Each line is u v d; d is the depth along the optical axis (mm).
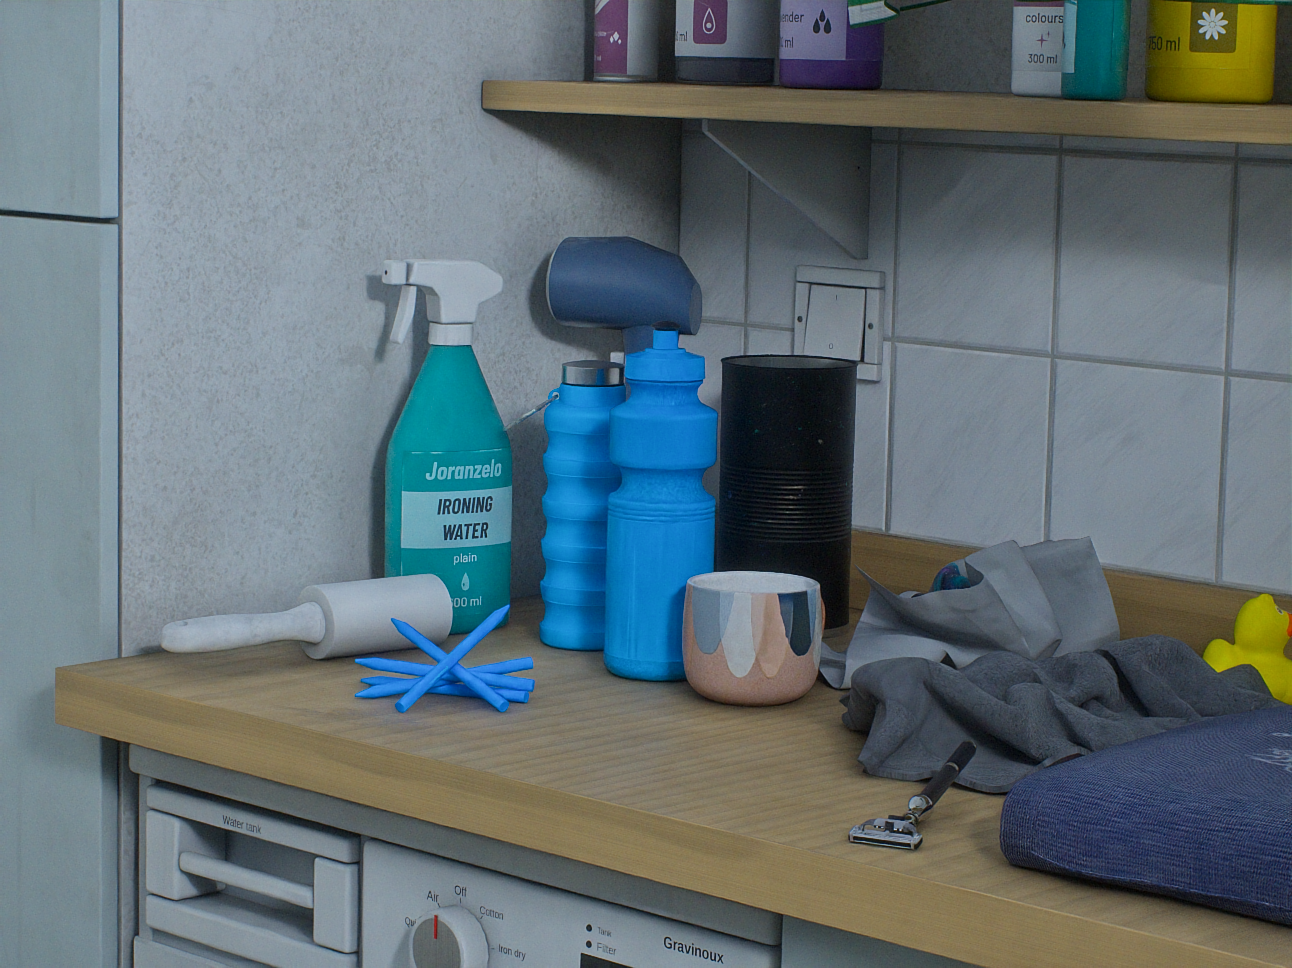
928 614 2208
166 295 2258
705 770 1955
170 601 2291
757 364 2453
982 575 2204
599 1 2476
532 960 1997
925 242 2461
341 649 2264
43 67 2242
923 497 2483
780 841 1786
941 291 2454
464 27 2436
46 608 2292
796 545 2378
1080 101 2081
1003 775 1940
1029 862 1726
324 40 2337
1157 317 2323
